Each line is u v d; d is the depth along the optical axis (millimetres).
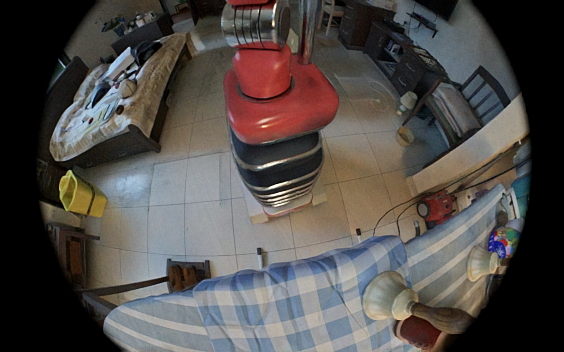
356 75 1749
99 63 1624
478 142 497
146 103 1063
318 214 1089
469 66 789
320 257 237
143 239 978
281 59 328
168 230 1028
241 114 398
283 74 362
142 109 1011
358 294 178
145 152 1330
